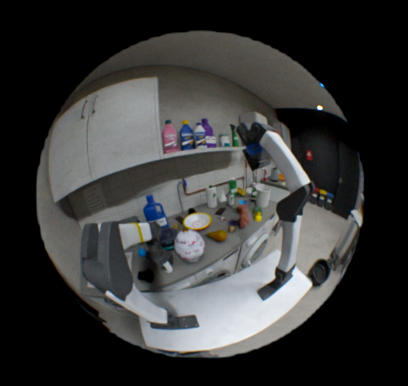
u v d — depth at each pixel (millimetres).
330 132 809
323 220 1278
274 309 153
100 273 69
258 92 1068
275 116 1713
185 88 699
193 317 210
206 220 846
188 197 1068
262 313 161
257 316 157
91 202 565
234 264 755
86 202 537
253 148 322
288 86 523
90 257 83
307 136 1715
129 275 114
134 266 465
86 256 76
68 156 216
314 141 1553
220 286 350
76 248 328
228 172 1260
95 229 123
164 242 569
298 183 181
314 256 762
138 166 749
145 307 112
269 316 130
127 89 291
